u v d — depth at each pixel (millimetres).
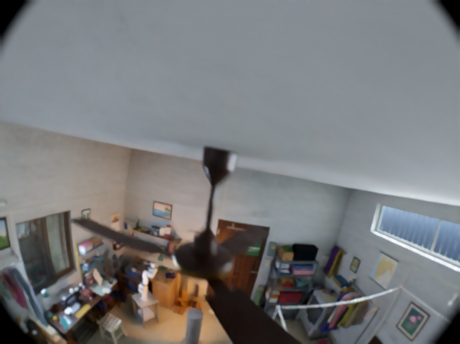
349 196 3110
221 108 152
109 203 2601
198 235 519
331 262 2877
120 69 87
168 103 156
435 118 53
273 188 3140
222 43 62
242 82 96
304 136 189
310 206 3141
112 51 66
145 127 320
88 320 1425
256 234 932
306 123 144
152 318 2117
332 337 1951
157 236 2934
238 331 263
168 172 3137
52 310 913
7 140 647
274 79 85
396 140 109
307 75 73
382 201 2129
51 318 800
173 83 109
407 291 1046
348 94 76
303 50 55
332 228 3142
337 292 2501
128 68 87
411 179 264
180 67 86
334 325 1819
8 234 635
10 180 719
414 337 600
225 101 133
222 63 78
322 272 3142
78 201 1805
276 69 75
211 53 70
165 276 2766
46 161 1195
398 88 51
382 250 1838
